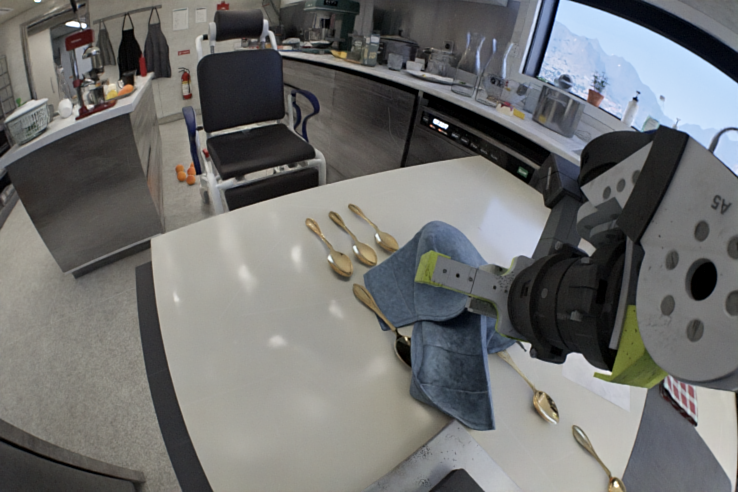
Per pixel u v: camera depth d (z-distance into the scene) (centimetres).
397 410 23.9
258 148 116.6
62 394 61.5
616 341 7.9
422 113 104.1
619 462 18.1
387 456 20.5
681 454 15.8
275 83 121.0
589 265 9.4
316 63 154.5
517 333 17.7
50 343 73.7
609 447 19.9
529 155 79.6
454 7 121.4
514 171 81.5
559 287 12.5
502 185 65.5
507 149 80.7
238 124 120.2
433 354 26.9
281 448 19.7
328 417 22.6
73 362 73.6
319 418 22.4
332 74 139.9
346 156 157.5
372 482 18.6
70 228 88.6
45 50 144.1
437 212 50.2
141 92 105.7
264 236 39.1
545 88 81.1
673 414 21.1
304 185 121.9
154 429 69.6
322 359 26.9
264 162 108.3
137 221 116.9
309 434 21.1
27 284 88.2
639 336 6.9
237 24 91.6
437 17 133.8
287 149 117.0
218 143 115.2
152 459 61.4
